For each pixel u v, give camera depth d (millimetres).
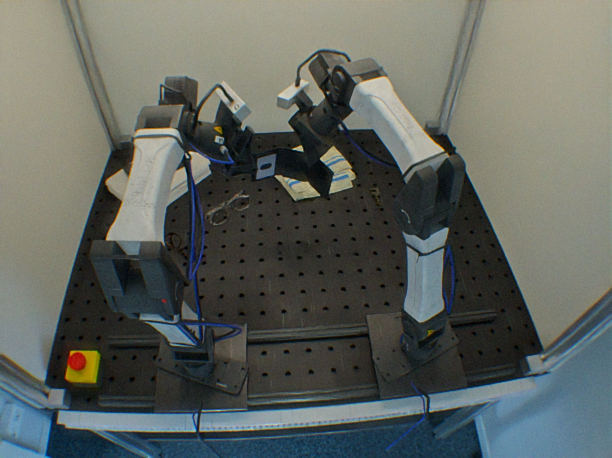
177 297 525
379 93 622
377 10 1064
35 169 842
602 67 620
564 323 803
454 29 1115
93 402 794
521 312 950
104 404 777
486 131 1117
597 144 670
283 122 1357
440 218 630
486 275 1021
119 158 1300
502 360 870
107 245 457
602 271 680
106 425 767
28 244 806
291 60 1176
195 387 805
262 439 1499
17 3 705
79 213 1074
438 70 1231
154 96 1224
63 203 981
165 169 531
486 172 1141
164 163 527
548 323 864
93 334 898
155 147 531
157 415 790
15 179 759
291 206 1166
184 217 1135
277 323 933
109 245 457
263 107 1302
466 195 1208
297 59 1175
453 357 852
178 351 770
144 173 510
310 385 840
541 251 891
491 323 932
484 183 1159
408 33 1125
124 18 1006
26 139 799
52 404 751
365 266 1037
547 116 822
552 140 815
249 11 1041
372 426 1323
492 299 975
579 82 695
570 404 952
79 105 1070
